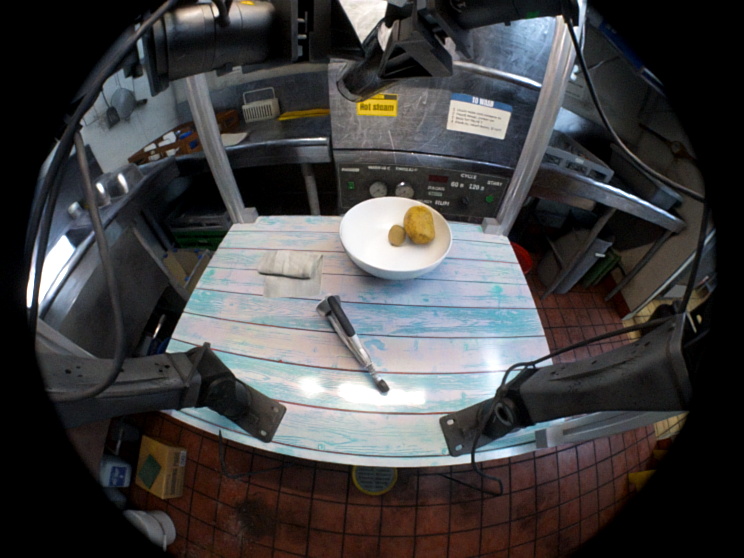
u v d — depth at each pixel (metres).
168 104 0.980
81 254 0.334
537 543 0.464
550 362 0.392
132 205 0.511
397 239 0.550
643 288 1.022
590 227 1.202
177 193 1.305
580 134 1.032
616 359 0.123
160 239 1.138
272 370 0.392
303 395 0.366
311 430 0.329
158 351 0.879
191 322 0.443
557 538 0.450
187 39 0.078
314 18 0.116
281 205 1.597
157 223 1.160
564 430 0.270
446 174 0.761
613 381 0.112
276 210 1.529
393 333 0.447
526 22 0.325
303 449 0.307
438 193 0.824
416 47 0.135
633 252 1.128
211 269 0.545
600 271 1.252
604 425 0.196
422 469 0.800
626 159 0.824
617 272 1.301
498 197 0.804
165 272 0.729
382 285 0.521
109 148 0.666
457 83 0.519
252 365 0.395
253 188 1.422
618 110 0.820
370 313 0.475
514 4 0.084
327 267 0.552
